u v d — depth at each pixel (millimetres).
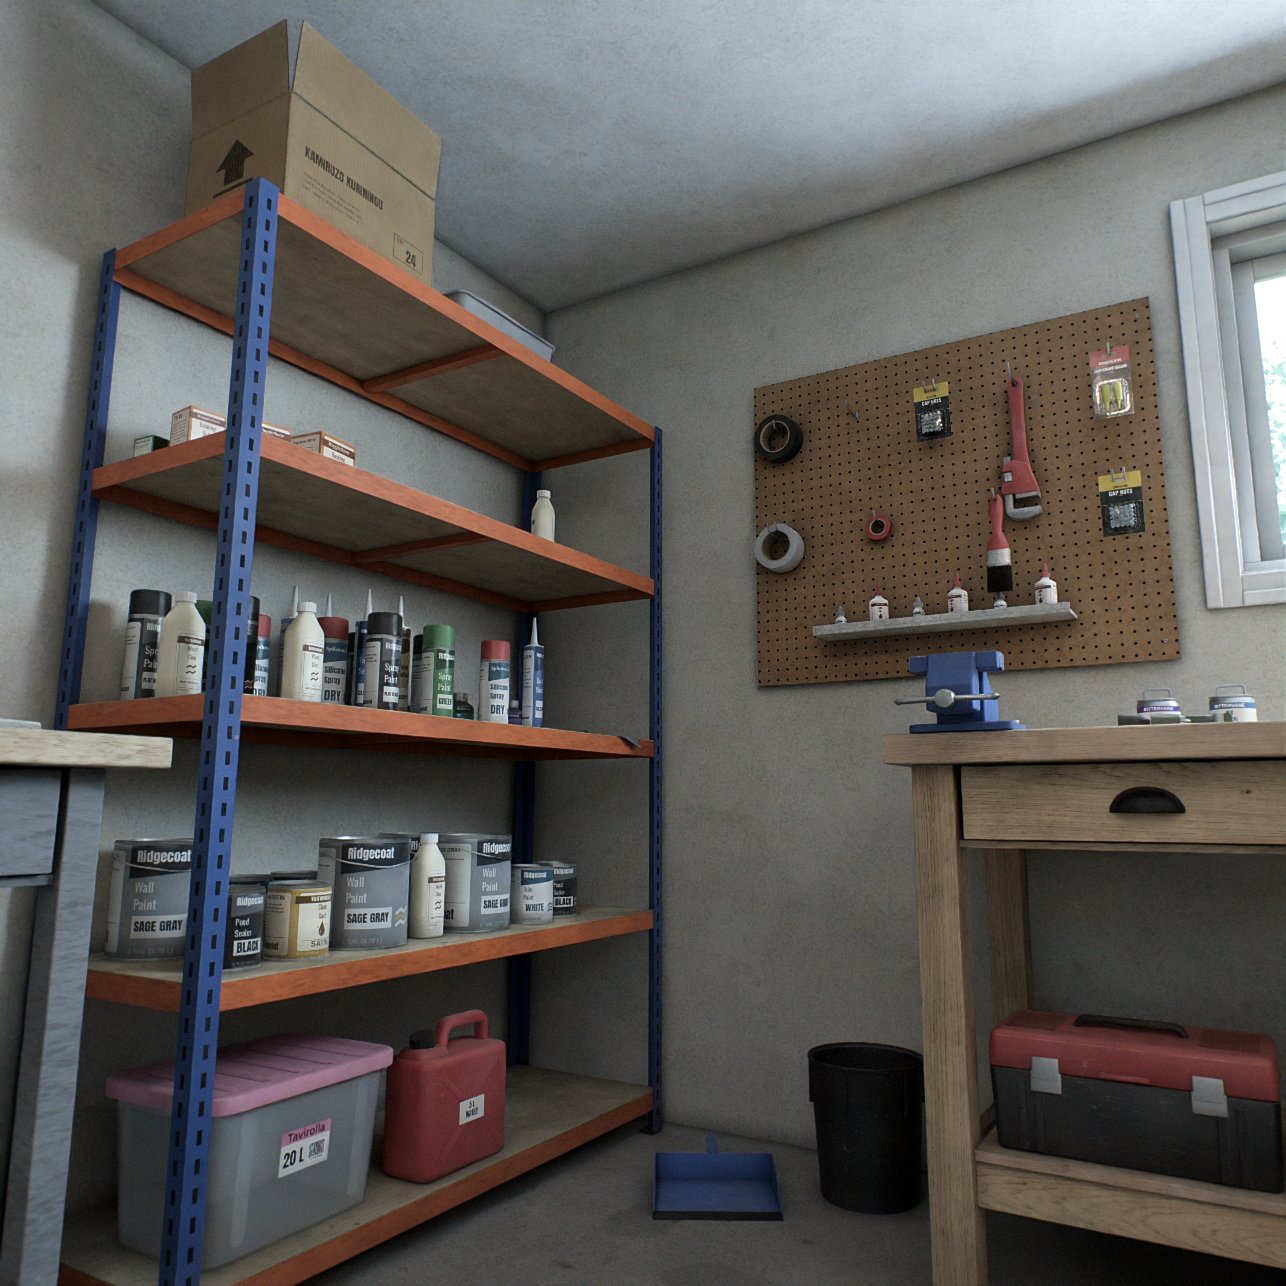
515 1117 2206
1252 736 1408
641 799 2678
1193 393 2103
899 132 2278
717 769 2573
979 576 2273
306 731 2170
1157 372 2163
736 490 2666
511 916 2198
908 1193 1953
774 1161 2065
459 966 2546
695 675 2648
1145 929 2018
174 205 2031
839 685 2435
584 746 2294
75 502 1805
